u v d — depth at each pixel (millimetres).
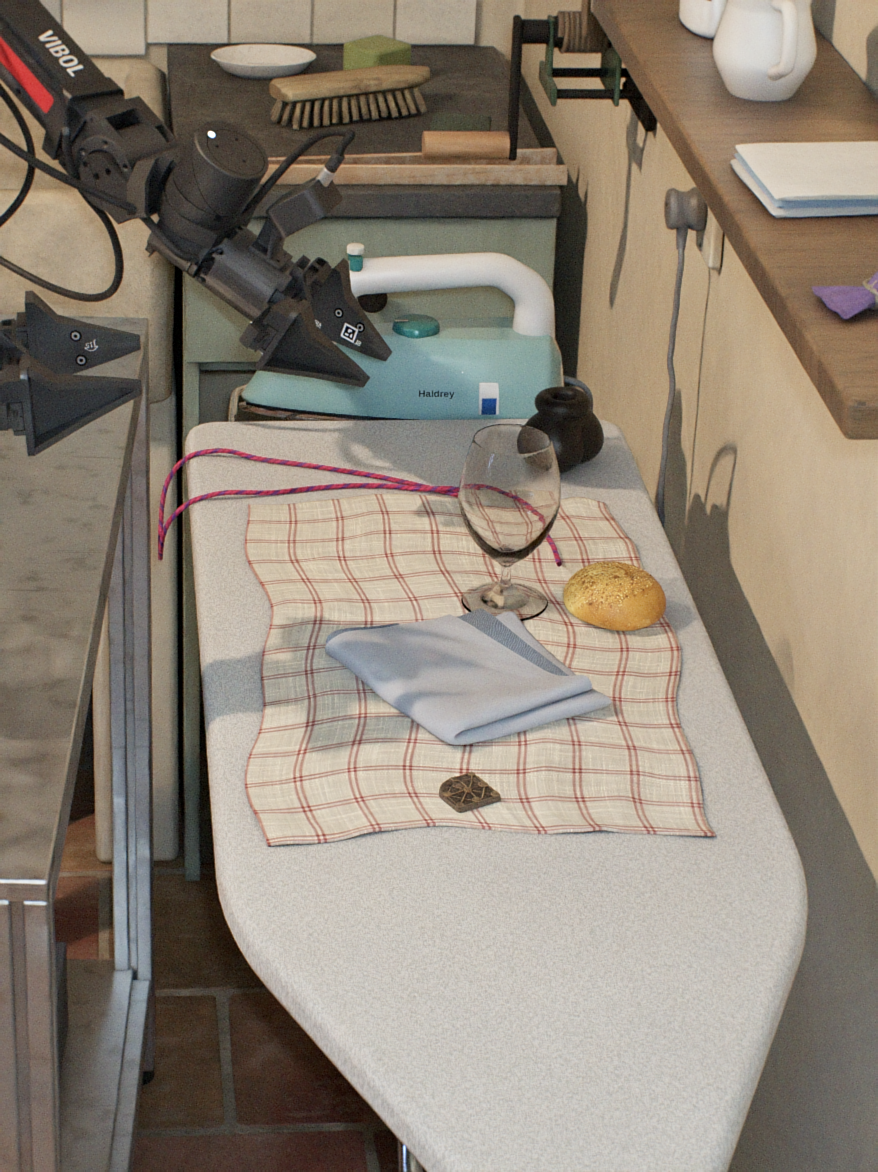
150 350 3114
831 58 2001
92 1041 2877
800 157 1750
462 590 2173
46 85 2215
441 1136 1571
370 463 2385
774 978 1722
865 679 1984
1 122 3489
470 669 2036
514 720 1973
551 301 2502
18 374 1839
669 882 1813
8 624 2134
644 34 2041
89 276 3066
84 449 2429
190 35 3510
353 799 1890
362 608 2141
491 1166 1548
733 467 2395
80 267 3060
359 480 2354
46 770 1943
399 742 1959
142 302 3086
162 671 3344
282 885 1794
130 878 2951
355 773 1918
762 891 1807
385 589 2171
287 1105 3040
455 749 1955
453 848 1841
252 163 2179
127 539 2779
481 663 2049
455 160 3099
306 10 3512
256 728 1973
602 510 2312
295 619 2119
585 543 2255
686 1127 1585
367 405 2497
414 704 1977
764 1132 2318
